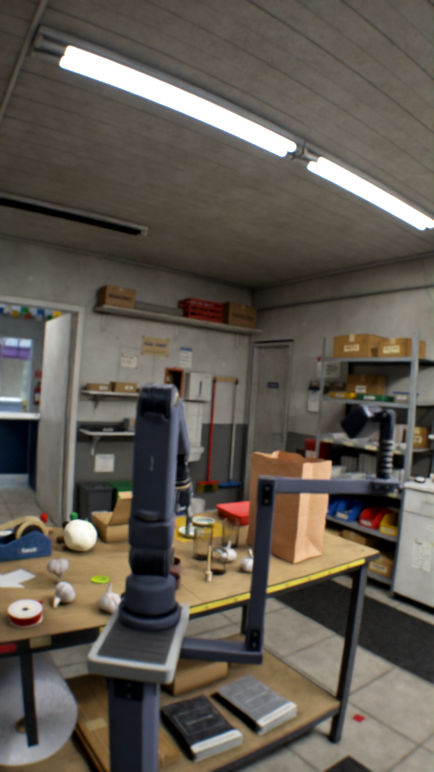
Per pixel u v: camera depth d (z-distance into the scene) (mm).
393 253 3569
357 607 1598
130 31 1325
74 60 1430
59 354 4378
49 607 1027
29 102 1740
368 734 1633
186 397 4762
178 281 4735
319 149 2054
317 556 1555
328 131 1904
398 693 1923
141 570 847
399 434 3451
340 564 1485
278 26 1277
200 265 4454
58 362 4387
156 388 830
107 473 4307
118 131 2008
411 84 1490
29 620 921
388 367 3725
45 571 1235
